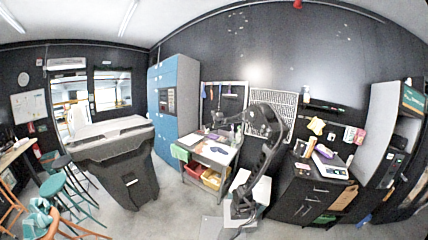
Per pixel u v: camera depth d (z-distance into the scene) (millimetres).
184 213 847
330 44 395
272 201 731
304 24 489
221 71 1194
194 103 1413
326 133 614
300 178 480
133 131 667
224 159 842
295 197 517
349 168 387
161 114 1379
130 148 624
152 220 663
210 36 1149
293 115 831
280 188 694
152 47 2083
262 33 793
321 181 376
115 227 389
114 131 531
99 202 543
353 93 356
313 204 408
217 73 1231
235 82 1091
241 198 317
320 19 344
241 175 1064
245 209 323
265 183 899
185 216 809
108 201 635
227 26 980
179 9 948
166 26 1347
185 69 1130
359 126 330
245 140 1202
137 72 2125
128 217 580
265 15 689
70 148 235
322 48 471
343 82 418
